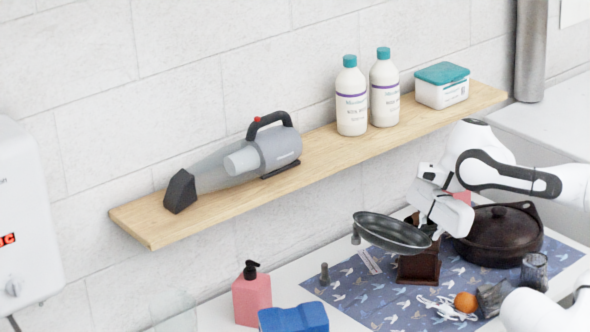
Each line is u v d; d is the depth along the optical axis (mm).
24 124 2062
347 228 2849
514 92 3086
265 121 2342
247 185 2356
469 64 2947
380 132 2580
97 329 2385
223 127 2422
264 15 2381
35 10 1985
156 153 2318
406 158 2909
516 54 3020
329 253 2769
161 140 2315
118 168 2263
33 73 2034
